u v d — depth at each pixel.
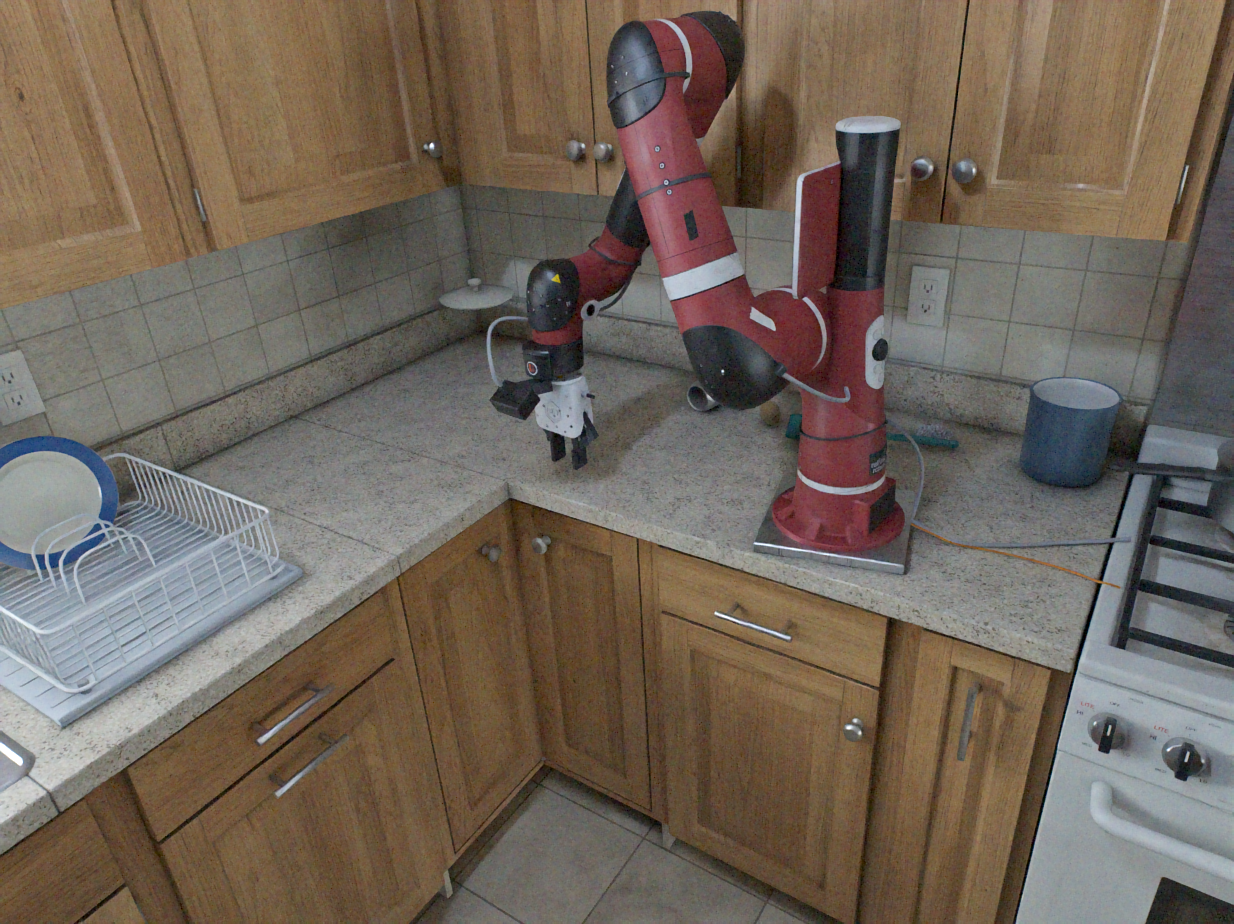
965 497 1.500
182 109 1.288
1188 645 1.107
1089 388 1.536
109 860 1.148
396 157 1.642
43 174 1.159
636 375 2.048
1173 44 1.077
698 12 1.170
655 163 1.103
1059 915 1.291
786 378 1.177
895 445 1.678
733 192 1.471
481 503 1.578
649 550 1.574
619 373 2.064
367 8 1.513
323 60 1.464
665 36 1.095
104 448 1.607
